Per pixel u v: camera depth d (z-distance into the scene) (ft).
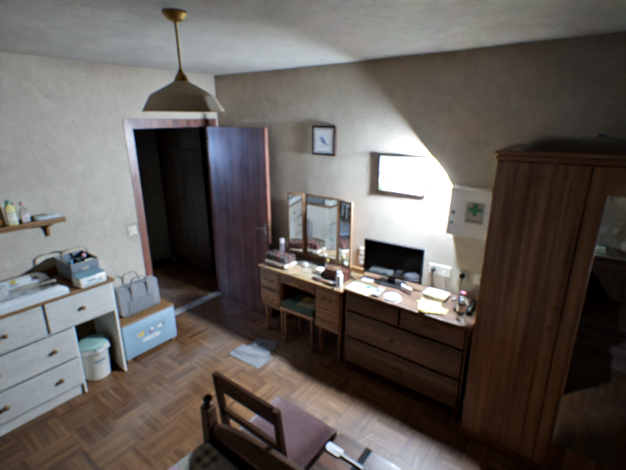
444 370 8.726
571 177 6.051
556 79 7.377
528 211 6.521
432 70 8.719
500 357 7.426
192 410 9.268
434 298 9.340
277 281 11.607
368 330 9.811
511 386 7.432
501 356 7.409
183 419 9.000
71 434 8.630
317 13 5.255
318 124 10.992
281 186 12.472
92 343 10.155
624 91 6.836
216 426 6.066
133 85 11.058
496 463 7.867
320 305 10.709
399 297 9.357
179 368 10.801
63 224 10.225
